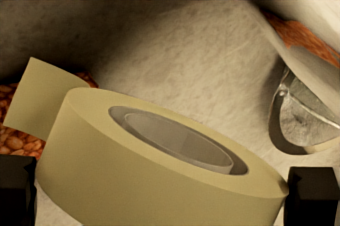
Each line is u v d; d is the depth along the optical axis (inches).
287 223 7.96
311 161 24.06
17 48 15.67
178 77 18.63
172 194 6.80
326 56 11.56
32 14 15.34
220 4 17.82
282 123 20.32
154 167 6.77
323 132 23.39
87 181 6.98
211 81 19.33
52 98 8.61
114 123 7.37
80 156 7.05
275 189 7.54
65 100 7.53
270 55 19.86
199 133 8.45
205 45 18.41
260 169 8.03
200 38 18.18
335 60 11.42
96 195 6.94
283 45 12.47
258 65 19.87
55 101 8.62
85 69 16.96
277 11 12.29
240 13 18.34
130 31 16.94
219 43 18.62
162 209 6.82
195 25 17.83
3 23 15.12
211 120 20.29
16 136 16.27
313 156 23.94
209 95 19.62
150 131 8.27
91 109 7.50
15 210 7.36
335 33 11.33
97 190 6.93
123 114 8.18
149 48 17.55
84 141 7.04
